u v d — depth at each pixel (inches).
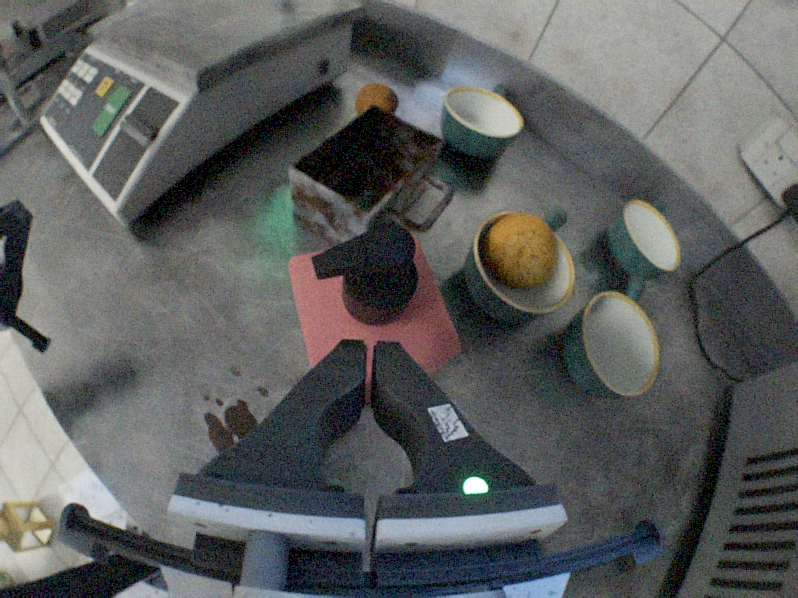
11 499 25.86
